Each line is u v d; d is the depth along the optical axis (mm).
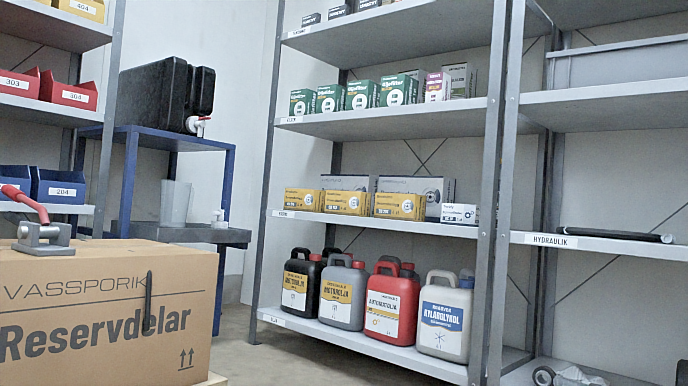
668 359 1409
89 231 1929
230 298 2679
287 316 1873
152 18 2272
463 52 1932
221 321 2260
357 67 2265
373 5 1771
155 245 1252
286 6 2681
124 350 1005
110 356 981
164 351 1081
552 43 1669
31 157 1911
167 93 1819
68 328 912
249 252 2710
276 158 2627
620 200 1523
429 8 1563
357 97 1751
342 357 1859
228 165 2024
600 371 1486
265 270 2607
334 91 1830
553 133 1641
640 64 1173
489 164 1337
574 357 1572
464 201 1873
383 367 1779
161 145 2098
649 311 1448
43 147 1942
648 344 1443
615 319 1505
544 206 1674
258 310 1937
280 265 2532
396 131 1873
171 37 2349
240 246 1883
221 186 2602
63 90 1641
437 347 1470
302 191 1917
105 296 967
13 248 959
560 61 1291
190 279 1129
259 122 2751
